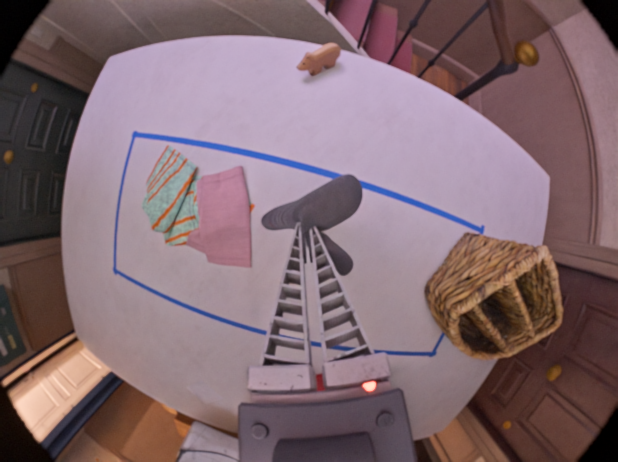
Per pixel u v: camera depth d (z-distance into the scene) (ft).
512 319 1.141
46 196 1.448
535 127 1.944
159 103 1.276
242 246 1.413
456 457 1.437
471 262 1.181
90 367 3.139
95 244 1.354
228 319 1.480
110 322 1.439
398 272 1.504
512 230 1.539
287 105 1.349
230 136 1.351
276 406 0.179
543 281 0.808
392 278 1.506
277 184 1.403
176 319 1.464
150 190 1.236
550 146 1.668
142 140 1.301
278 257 1.451
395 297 1.524
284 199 1.415
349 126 1.384
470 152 1.441
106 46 1.146
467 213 1.490
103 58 1.385
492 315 1.544
